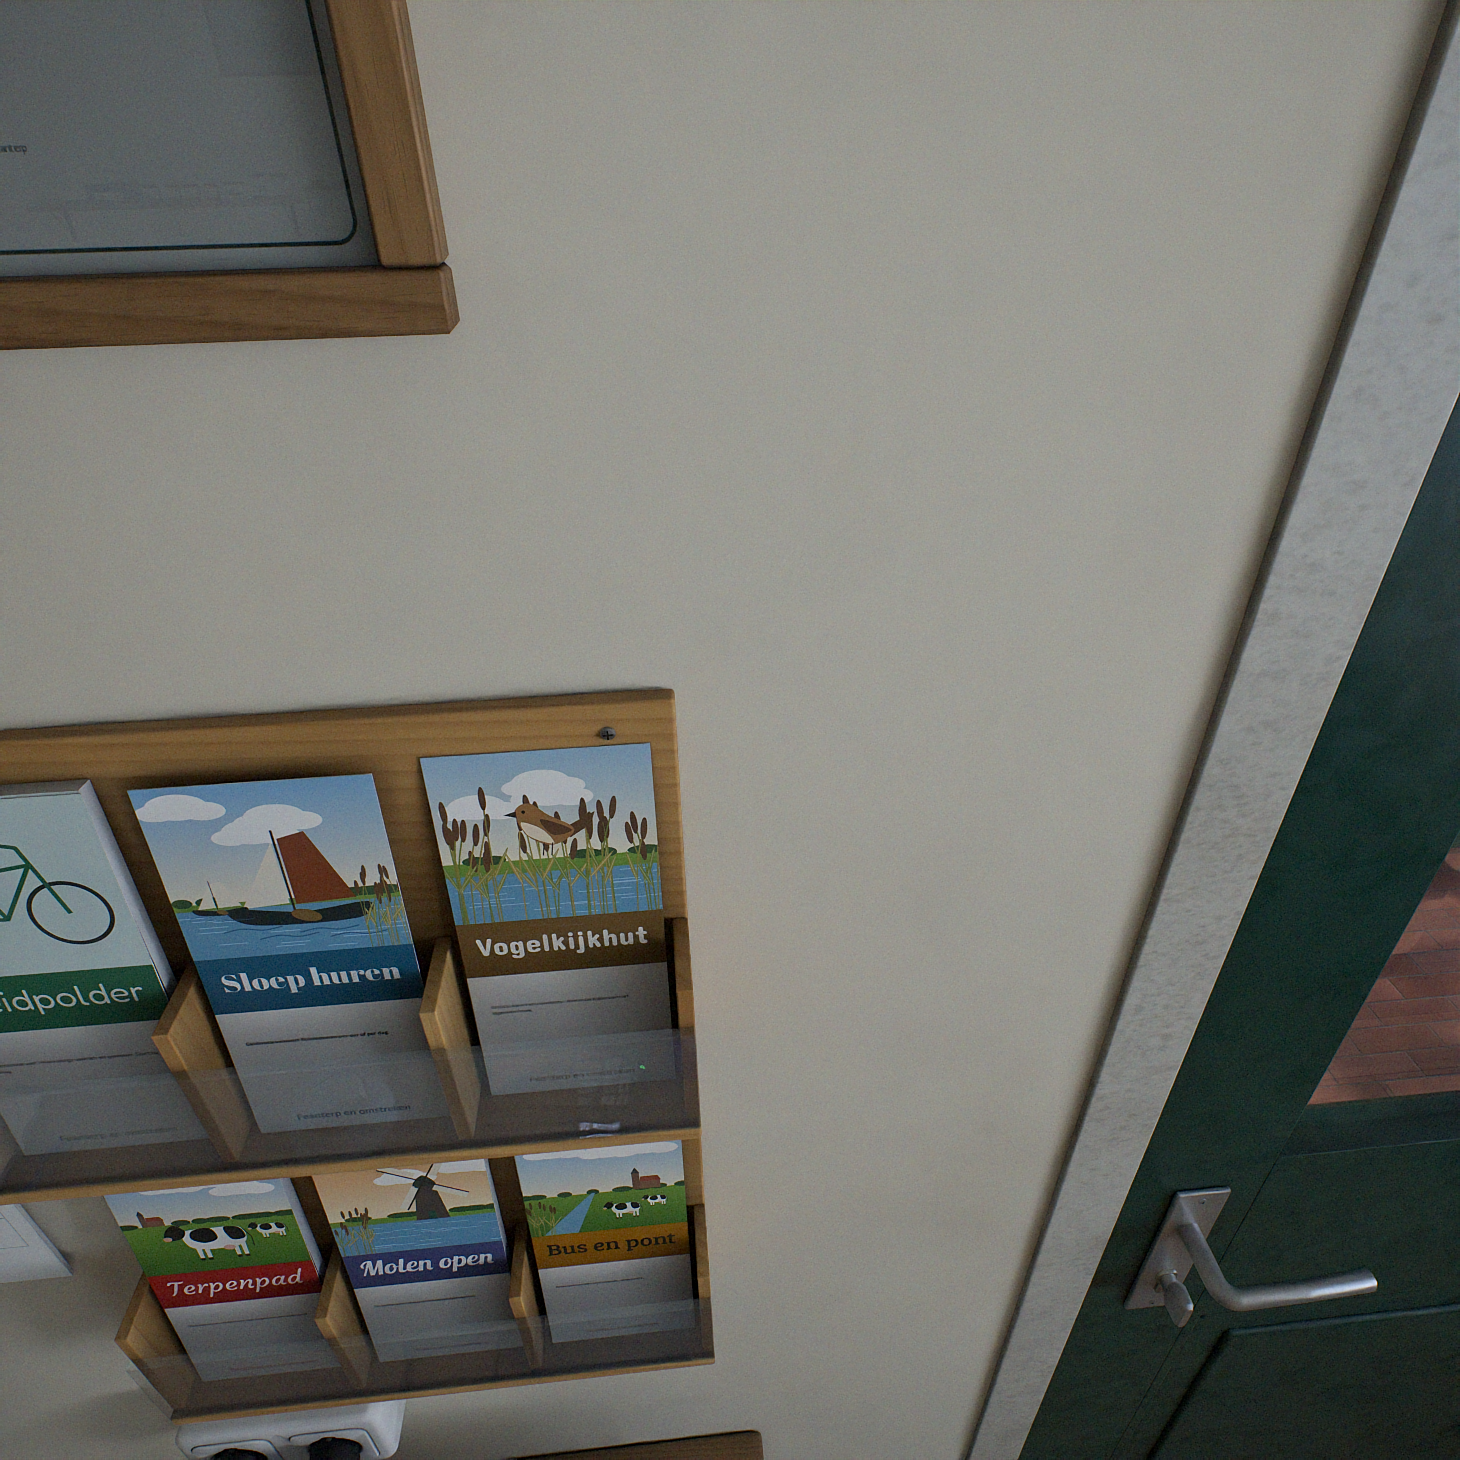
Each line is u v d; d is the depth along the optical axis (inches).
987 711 16.73
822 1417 33.96
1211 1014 22.45
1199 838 18.71
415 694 15.42
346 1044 17.88
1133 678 16.62
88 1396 27.86
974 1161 25.15
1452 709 17.74
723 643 15.43
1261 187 12.32
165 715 15.20
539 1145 18.54
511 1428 31.96
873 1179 25.18
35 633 14.20
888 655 15.87
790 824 17.79
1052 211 12.25
